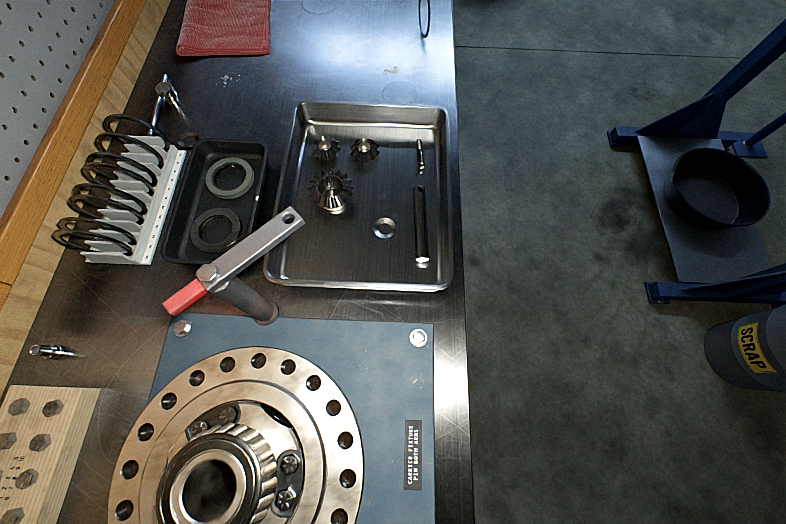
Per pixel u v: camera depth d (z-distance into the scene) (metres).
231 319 0.438
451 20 0.676
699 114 1.505
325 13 0.678
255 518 0.216
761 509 1.141
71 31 0.459
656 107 1.796
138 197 0.493
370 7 0.686
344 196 0.480
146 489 0.250
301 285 0.455
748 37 2.010
